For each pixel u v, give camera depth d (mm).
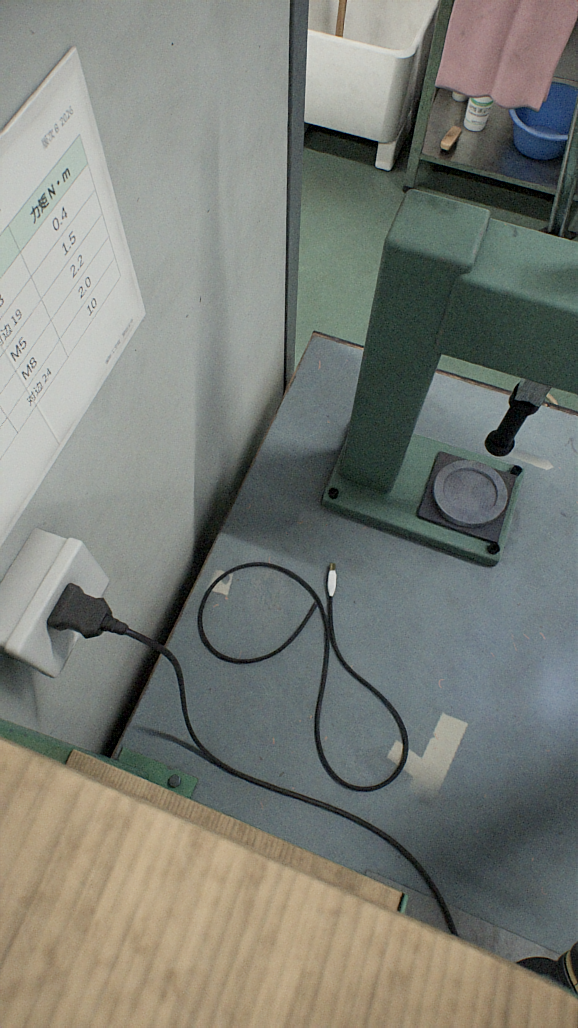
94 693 705
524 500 853
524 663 765
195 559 911
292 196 754
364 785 709
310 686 751
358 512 822
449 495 817
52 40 319
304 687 751
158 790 428
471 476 828
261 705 742
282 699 745
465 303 515
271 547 823
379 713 740
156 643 458
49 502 469
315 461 875
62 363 416
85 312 422
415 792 707
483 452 883
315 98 2097
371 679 755
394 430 704
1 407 373
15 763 191
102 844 183
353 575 808
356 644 772
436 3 1989
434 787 709
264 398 972
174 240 516
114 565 629
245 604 791
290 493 855
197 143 497
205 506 865
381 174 2261
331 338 964
